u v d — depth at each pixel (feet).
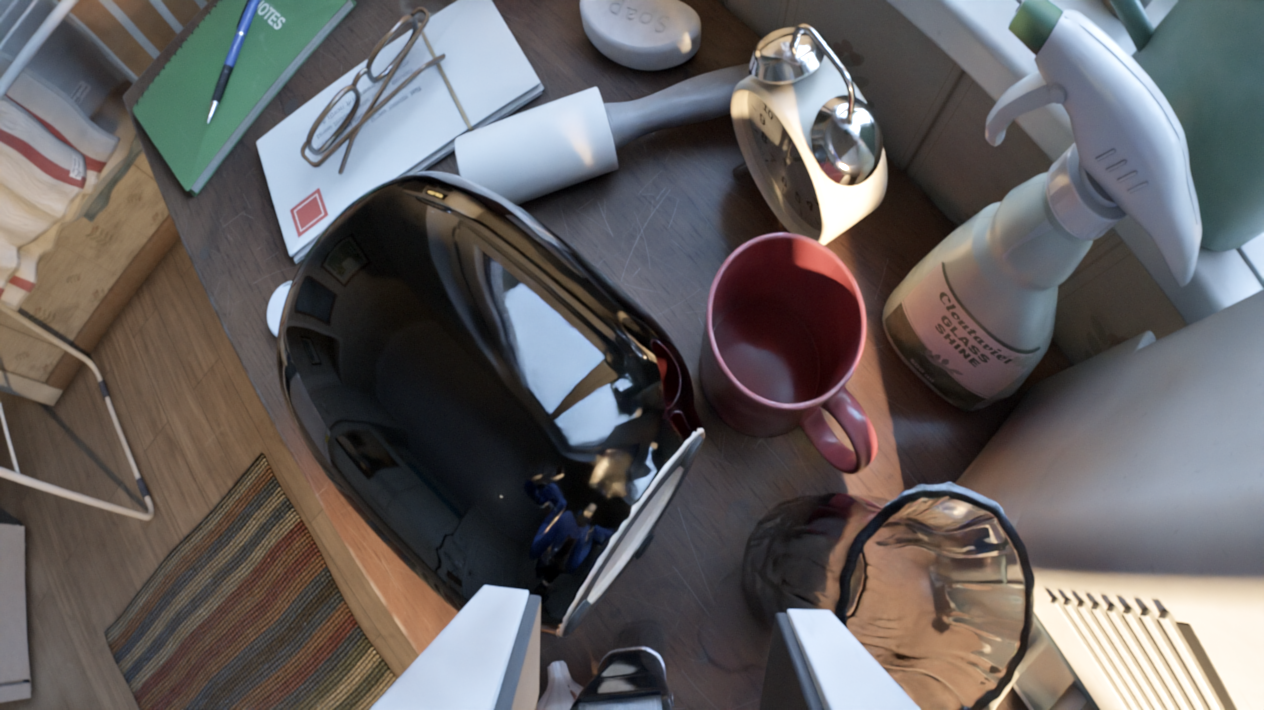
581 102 1.266
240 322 1.401
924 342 1.131
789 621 0.291
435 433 0.753
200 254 1.455
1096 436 0.753
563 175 1.301
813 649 0.263
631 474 0.789
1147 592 0.500
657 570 1.219
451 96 1.439
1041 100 0.621
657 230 1.371
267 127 1.523
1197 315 0.779
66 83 2.269
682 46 1.370
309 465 1.311
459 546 0.758
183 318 4.560
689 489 1.249
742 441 1.262
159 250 4.634
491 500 0.737
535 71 1.486
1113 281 1.058
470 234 0.858
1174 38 0.633
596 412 0.767
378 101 1.455
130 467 4.314
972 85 1.081
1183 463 0.507
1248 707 0.404
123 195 4.040
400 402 0.767
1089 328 1.200
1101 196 0.626
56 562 4.178
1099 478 0.661
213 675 3.898
